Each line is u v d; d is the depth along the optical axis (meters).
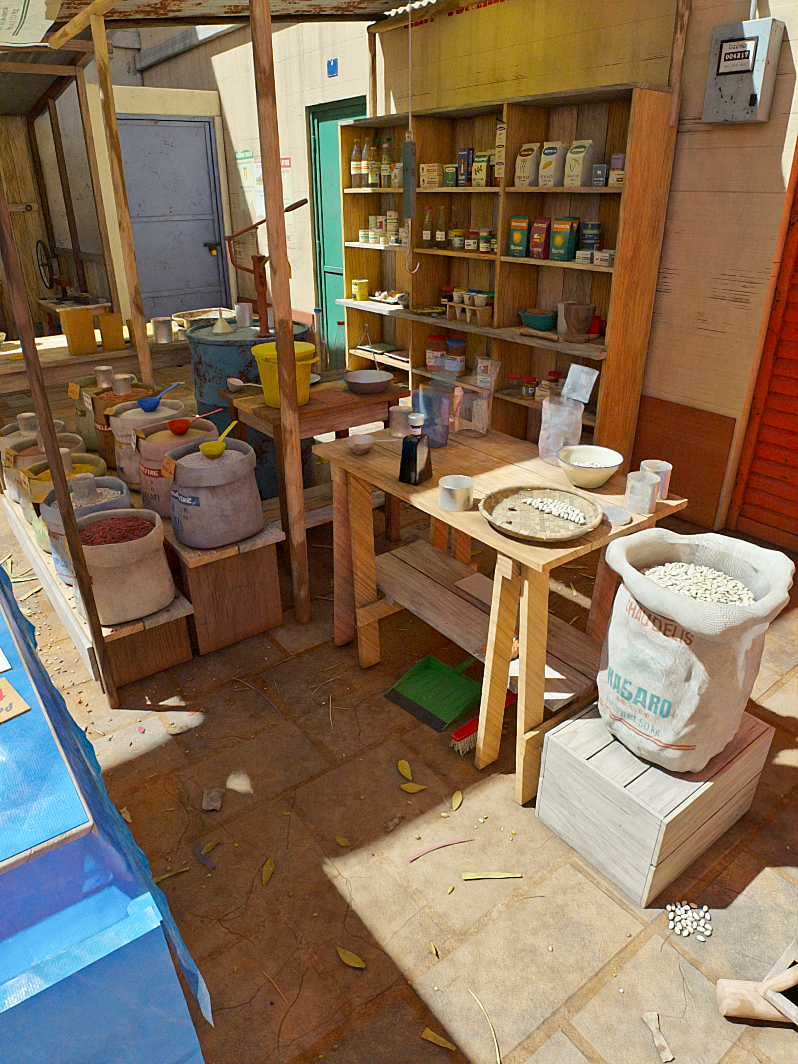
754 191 2.695
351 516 2.095
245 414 2.845
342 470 2.040
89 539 2.082
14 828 0.611
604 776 1.524
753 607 1.303
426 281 4.101
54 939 0.592
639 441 3.451
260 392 2.858
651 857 1.467
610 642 1.531
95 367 3.259
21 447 2.793
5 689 0.783
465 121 3.751
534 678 1.657
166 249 6.153
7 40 2.735
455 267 4.134
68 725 0.876
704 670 1.373
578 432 3.540
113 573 2.053
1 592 1.147
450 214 4.033
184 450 2.312
